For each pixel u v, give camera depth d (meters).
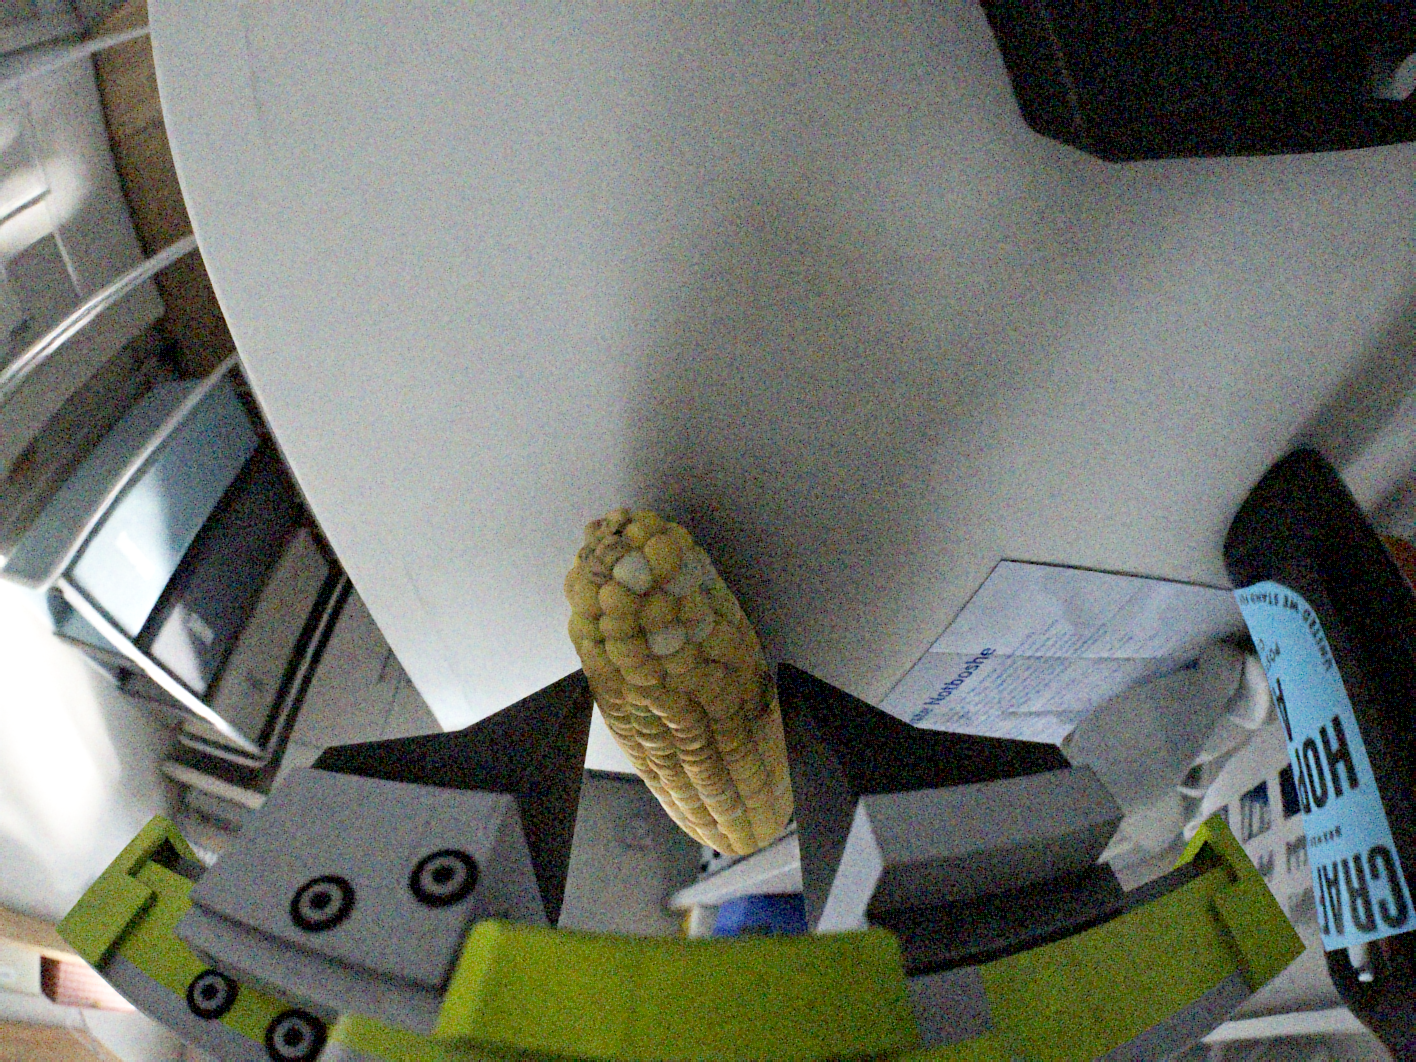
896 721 0.078
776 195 0.057
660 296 0.072
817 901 0.071
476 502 0.112
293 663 1.881
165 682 0.836
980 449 0.082
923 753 0.065
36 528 0.672
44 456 0.737
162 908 0.052
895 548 0.106
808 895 0.077
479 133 0.054
